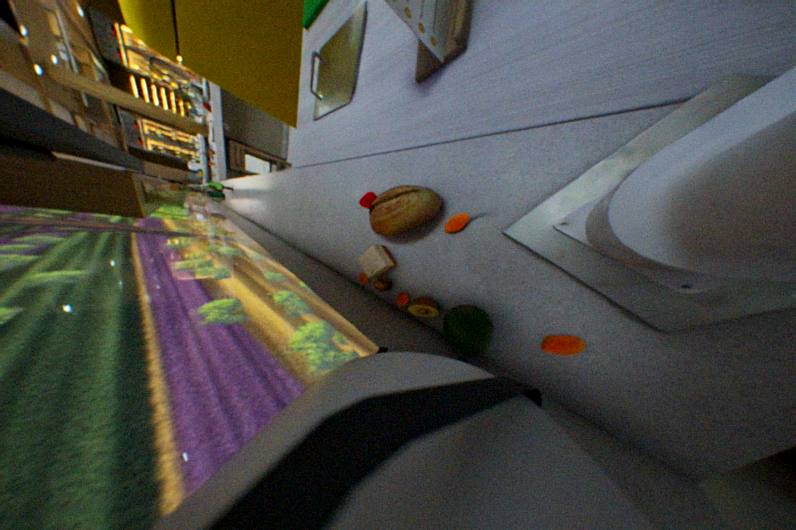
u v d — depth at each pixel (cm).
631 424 17.4
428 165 29.3
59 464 9.9
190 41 72.8
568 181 18.6
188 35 70.8
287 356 20.0
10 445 10.2
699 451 15.1
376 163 37.3
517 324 23.1
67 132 14.3
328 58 43.9
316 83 49.9
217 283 32.9
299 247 70.8
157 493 9.6
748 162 6.3
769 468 20.8
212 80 89.8
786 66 11.5
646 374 16.5
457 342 21.8
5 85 207.4
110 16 468.4
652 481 14.7
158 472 10.3
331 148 48.1
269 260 52.0
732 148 7.5
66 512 8.6
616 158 15.8
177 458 11.0
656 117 14.8
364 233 42.3
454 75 25.2
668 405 15.9
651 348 16.2
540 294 21.2
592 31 16.6
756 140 6.4
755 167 6.1
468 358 25.7
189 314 23.5
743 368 13.4
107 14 464.9
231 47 74.3
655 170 10.5
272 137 275.1
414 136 30.5
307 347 21.9
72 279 25.7
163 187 133.6
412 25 21.1
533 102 19.9
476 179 24.6
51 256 30.6
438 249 29.6
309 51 50.6
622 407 17.7
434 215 27.9
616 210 11.6
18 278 23.7
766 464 21.3
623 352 17.3
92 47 401.7
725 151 7.9
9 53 201.4
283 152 295.0
